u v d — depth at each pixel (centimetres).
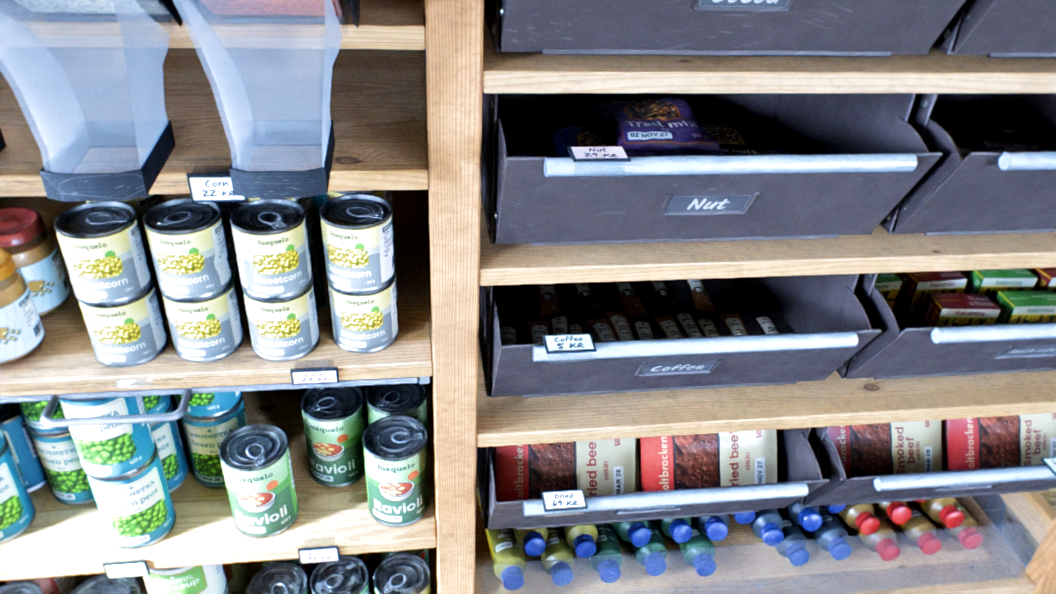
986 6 68.0
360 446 99.9
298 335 79.3
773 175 70.5
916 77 71.0
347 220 75.2
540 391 86.5
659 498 88.0
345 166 69.7
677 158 66.1
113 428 82.5
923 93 76.0
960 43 71.3
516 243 76.8
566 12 63.6
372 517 97.0
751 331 98.9
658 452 98.5
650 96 98.1
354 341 80.9
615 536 117.3
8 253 75.4
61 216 72.9
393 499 93.5
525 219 73.1
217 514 96.4
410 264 96.3
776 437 105.0
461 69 65.1
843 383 97.6
